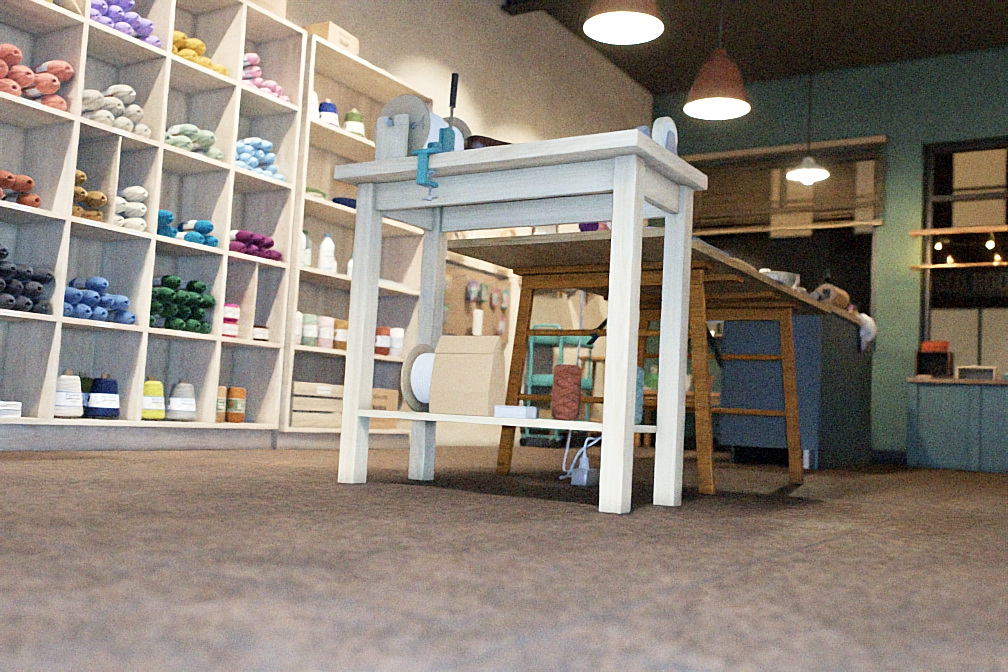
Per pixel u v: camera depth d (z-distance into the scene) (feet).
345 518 5.858
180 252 12.708
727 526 6.600
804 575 4.575
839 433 18.441
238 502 6.431
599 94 24.151
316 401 14.217
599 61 24.142
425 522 5.876
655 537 5.752
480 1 19.571
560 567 4.415
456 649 2.795
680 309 8.024
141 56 11.926
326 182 15.694
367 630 2.971
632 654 2.850
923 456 21.139
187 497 6.572
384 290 15.881
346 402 8.542
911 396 21.349
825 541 6.025
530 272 10.731
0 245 10.184
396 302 16.583
